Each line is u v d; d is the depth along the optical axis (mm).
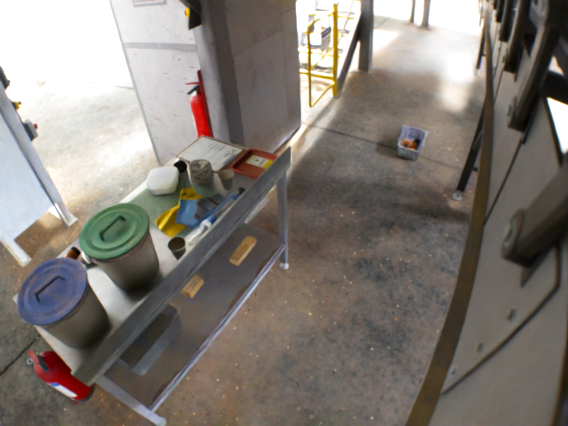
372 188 2642
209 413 1626
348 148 3068
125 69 5723
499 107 1062
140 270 1177
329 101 3765
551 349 219
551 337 230
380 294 1966
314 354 1777
